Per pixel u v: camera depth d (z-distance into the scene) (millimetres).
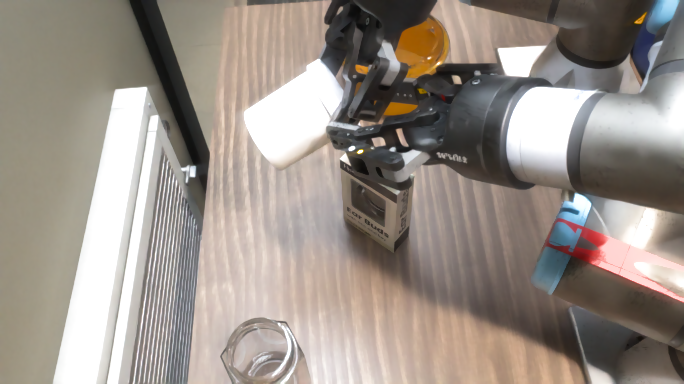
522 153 376
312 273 698
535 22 926
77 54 746
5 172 566
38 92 640
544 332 648
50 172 655
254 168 788
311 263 706
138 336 731
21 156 597
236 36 935
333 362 638
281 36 931
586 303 494
